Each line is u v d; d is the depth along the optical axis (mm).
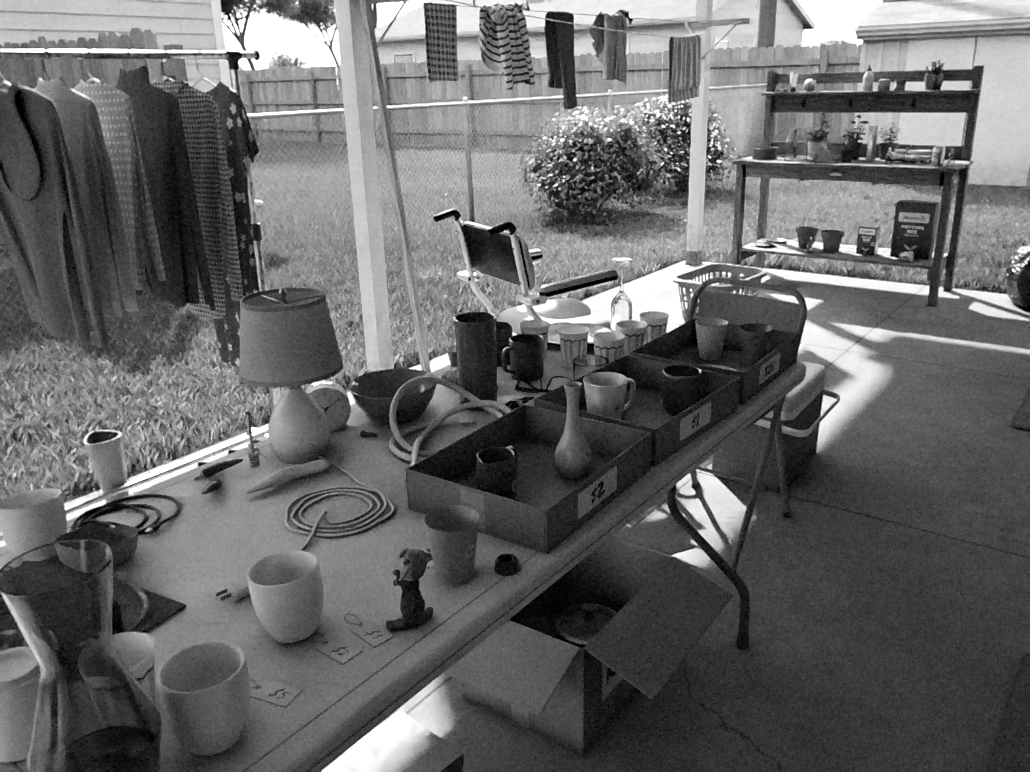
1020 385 4043
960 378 4154
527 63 4474
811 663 2190
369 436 1761
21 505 1347
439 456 1500
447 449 1516
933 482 3124
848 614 2383
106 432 2922
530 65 4447
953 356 4471
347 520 1415
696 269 5410
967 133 5417
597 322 3146
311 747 943
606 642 1849
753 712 2029
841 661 2195
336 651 1097
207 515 1455
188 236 2725
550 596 2373
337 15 3632
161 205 2729
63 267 2449
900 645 2249
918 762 1870
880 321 5121
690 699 2076
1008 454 3332
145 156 2727
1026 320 5062
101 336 2453
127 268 2529
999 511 2909
